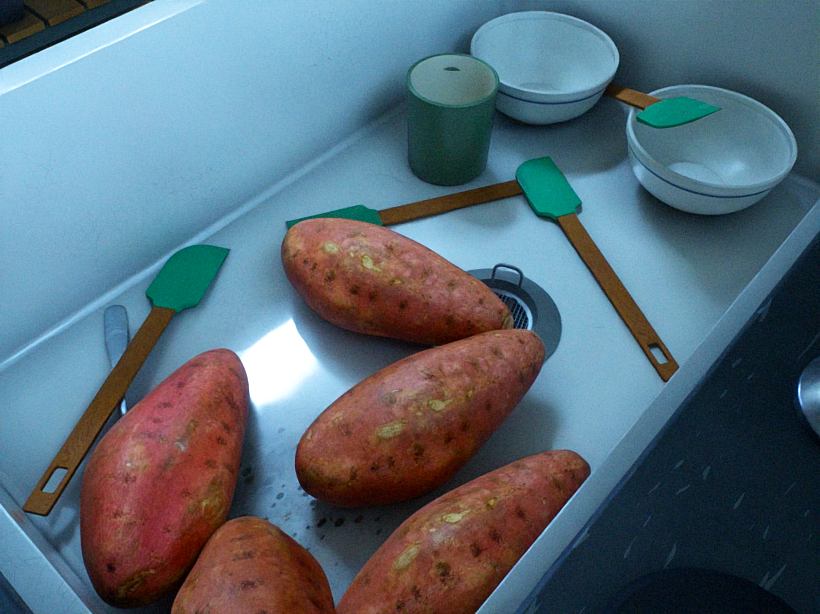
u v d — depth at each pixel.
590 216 0.722
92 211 0.590
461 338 0.573
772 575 0.268
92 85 0.534
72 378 0.594
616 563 0.269
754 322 0.340
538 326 0.623
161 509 0.445
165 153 0.615
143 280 0.659
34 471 0.543
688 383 0.359
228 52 0.610
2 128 0.501
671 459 0.296
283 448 0.559
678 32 0.763
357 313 0.577
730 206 0.675
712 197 0.663
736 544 0.275
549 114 0.756
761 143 0.731
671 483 0.289
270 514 0.527
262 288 0.656
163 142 0.607
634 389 0.599
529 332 0.558
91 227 0.597
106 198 0.594
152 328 0.611
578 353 0.620
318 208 0.721
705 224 0.719
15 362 0.602
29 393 0.584
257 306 0.644
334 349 0.617
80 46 0.525
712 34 0.740
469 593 0.413
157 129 0.596
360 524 0.523
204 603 0.394
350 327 0.592
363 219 0.704
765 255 0.695
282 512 0.528
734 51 0.735
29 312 0.595
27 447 0.555
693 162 0.763
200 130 0.630
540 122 0.772
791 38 0.693
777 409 0.311
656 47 0.788
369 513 0.529
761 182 0.653
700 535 0.276
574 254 0.690
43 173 0.541
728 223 0.721
